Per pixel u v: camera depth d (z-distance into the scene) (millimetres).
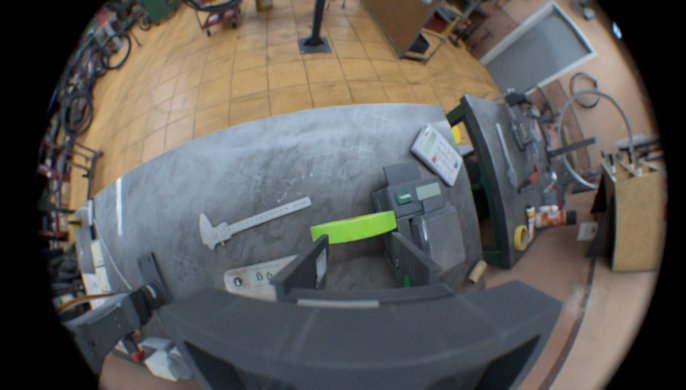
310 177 338
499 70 1983
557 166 761
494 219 510
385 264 352
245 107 1134
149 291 173
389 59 1546
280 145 331
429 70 1682
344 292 51
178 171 267
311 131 350
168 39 893
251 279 270
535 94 1475
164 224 245
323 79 1320
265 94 1184
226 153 302
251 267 274
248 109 1138
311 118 354
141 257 204
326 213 337
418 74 1613
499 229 476
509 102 510
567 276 224
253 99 1156
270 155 324
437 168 396
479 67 2139
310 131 349
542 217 474
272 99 1194
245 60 1168
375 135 384
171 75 941
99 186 571
